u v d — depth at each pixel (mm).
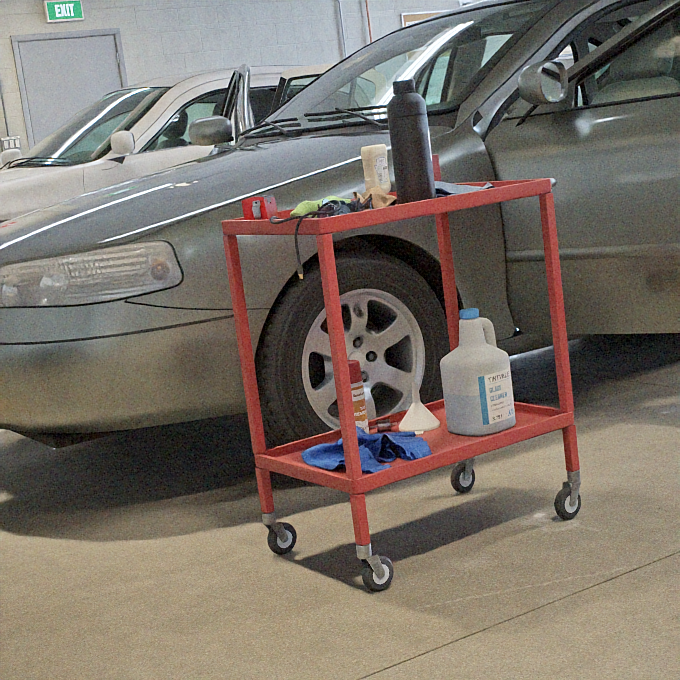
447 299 3360
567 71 3887
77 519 3653
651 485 3291
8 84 11017
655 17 3696
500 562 2877
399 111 2821
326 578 2918
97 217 3789
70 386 3437
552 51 4261
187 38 11877
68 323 3416
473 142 3910
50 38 11173
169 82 7973
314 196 3612
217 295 3457
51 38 11179
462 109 4046
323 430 3654
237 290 2988
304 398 3616
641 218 3661
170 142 8895
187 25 11870
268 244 3512
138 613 2850
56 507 3808
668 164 3596
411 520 3256
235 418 4703
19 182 7133
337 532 3236
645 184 3639
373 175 3103
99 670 2563
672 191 3595
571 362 4929
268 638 2614
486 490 3429
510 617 2563
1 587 3147
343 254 3672
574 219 3782
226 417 4739
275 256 3516
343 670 2415
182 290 3425
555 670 2301
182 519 3521
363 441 3039
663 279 3675
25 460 4465
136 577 3092
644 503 3157
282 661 2492
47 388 3458
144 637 2705
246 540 3266
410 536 3134
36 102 11159
